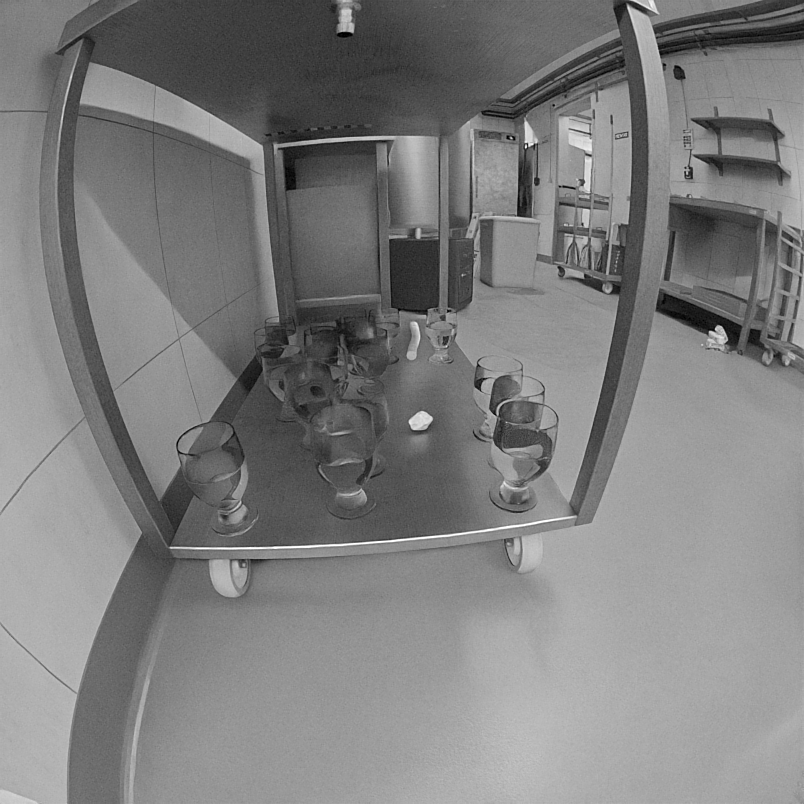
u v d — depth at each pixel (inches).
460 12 9.92
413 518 17.90
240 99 19.73
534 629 17.74
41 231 7.73
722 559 19.53
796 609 13.35
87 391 11.15
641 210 10.51
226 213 32.31
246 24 9.11
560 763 10.96
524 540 19.37
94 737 7.75
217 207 29.82
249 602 19.39
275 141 35.83
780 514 21.71
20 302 8.85
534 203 191.26
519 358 53.67
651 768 9.17
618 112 97.24
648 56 6.80
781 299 58.01
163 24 6.15
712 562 19.54
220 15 7.45
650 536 22.67
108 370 15.81
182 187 22.33
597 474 16.13
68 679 8.32
